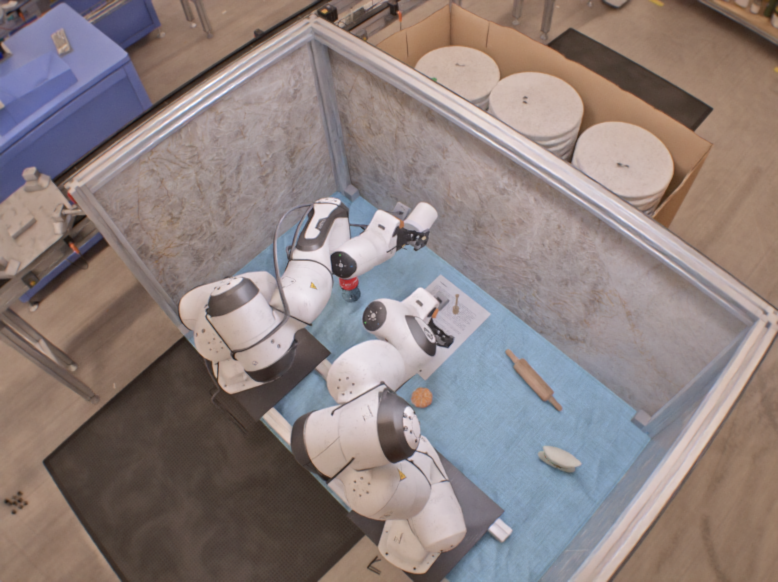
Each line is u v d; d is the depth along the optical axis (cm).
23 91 223.7
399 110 149.4
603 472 155.1
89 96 228.6
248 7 386.4
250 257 193.6
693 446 88.2
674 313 122.2
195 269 176.0
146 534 218.6
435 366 173.3
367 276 189.6
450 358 174.4
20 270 172.1
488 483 155.8
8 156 215.1
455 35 237.4
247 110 151.6
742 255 268.7
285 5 384.2
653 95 323.4
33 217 180.0
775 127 310.4
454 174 151.4
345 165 194.6
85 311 272.1
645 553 206.8
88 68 228.5
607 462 156.4
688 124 311.2
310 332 180.9
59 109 222.3
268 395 166.5
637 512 83.4
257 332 109.4
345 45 138.9
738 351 96.0
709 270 103.7
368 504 92.4
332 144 183.6
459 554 142.8
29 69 222.8
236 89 144.1
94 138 245.2
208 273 182.0
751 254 268.7
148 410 244.9
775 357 241.8
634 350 143.6
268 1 388.3
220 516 221.8
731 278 102.1
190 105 131.6
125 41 357.8
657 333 131.6
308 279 117.3
